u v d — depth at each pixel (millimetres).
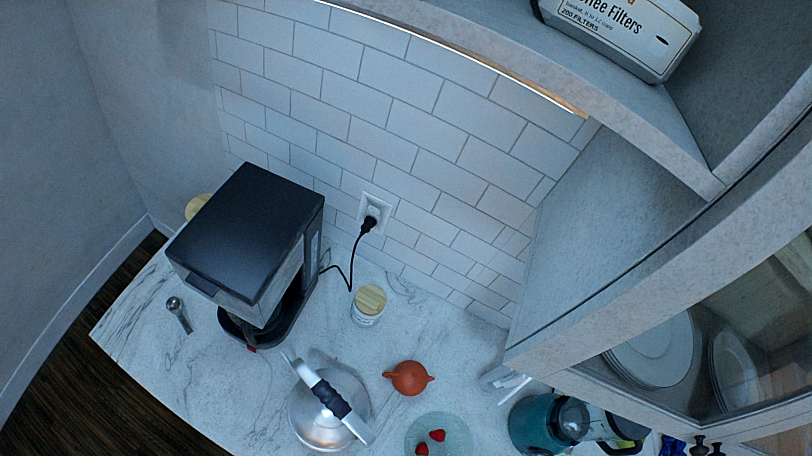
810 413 222
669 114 196
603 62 209
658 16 176
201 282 467
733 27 159
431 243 809
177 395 630
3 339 835
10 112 633
